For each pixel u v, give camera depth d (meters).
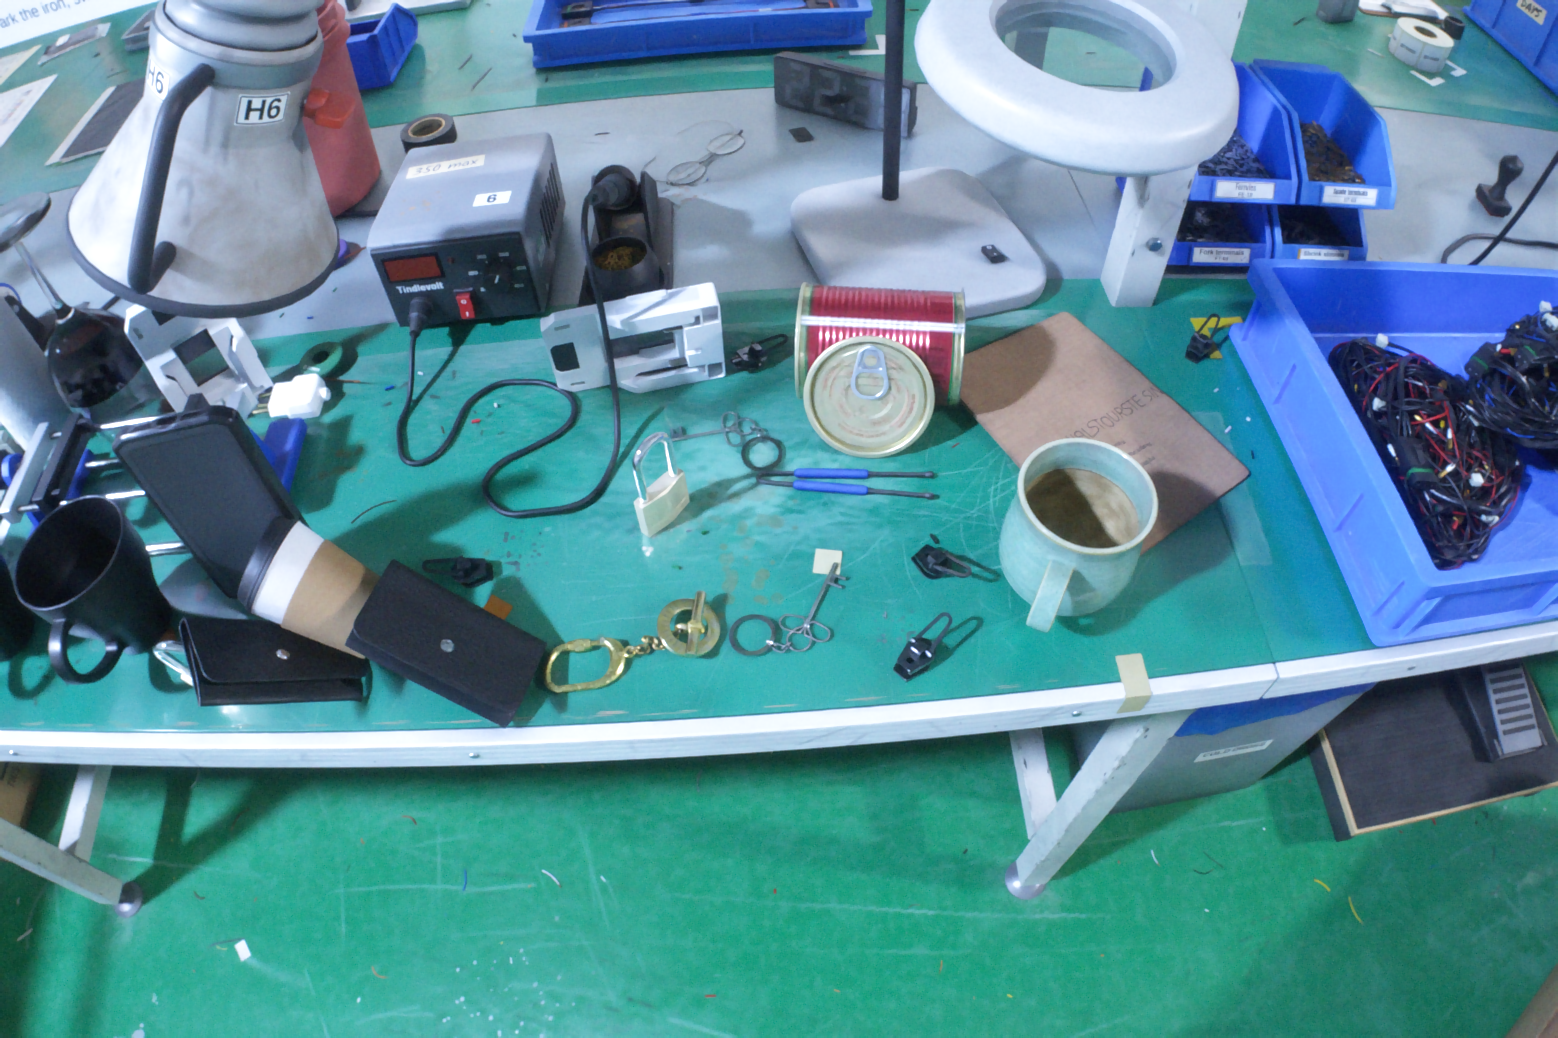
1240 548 0.623
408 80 1.030
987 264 0.766
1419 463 0.589
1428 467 0.590
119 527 0.545
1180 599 0.599
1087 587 0.540
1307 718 1.072
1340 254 0.784
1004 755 1.367
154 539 0.621
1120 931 1.205
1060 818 1.010
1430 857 1.242
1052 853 1.070
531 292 0.727
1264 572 0.611
